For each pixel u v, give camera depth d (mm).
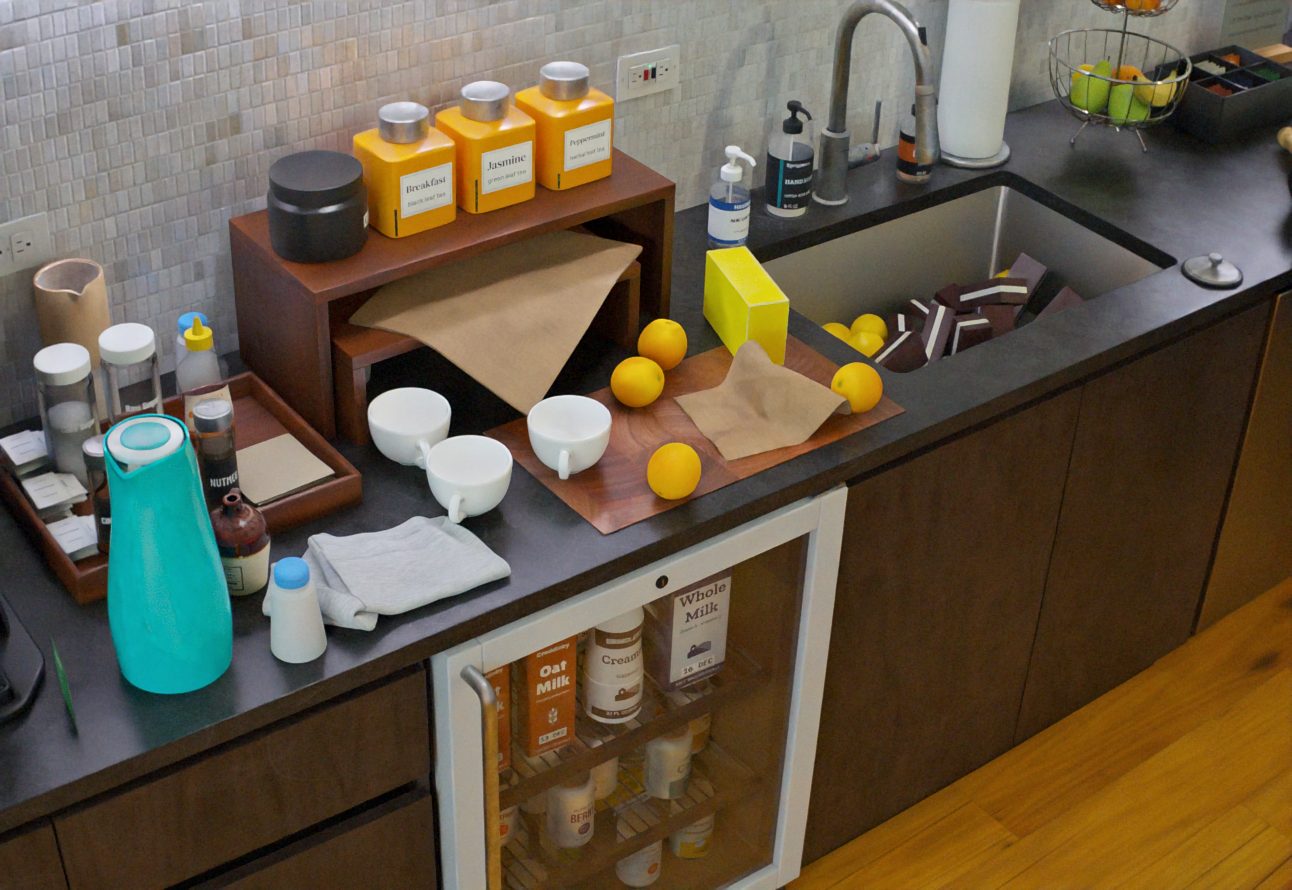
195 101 2323
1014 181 3106
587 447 2263
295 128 2435
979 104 3060
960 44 3019
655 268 2601
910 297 3113
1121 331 2663
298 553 2163
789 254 2890
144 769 1879
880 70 3065
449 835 2250
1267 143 3266
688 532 2234
